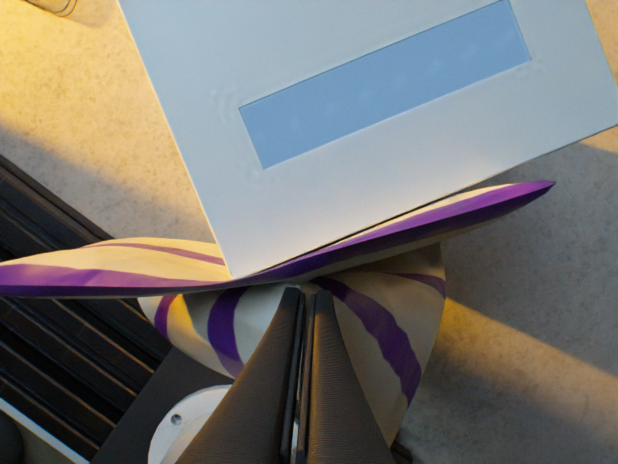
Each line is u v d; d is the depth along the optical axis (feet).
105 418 1.153
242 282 0.295
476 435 1.276
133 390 1.153
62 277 0.309
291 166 0.337
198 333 0.436
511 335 1.258
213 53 0.332
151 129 1.235
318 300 0.304
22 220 1.144
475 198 0.305
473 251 1.245
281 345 0.256
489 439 1.277
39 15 1.220
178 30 0.331
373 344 0.415
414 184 0.336
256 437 0.195
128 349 1.155
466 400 1.270
